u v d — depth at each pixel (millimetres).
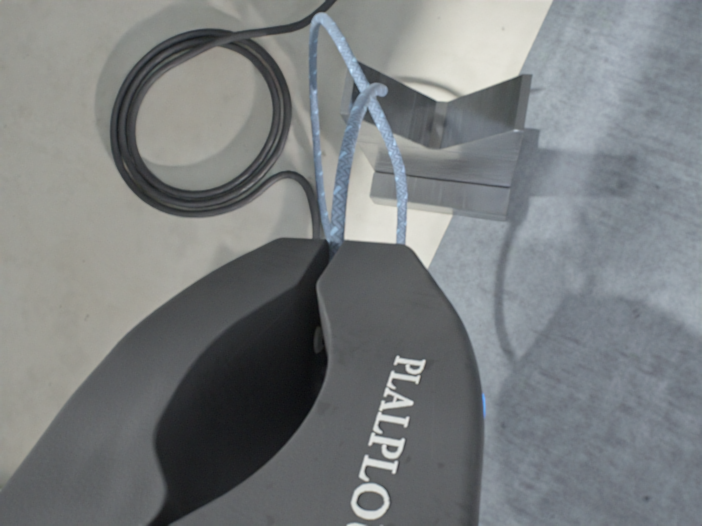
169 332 106
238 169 294
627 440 249
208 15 306
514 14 278
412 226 276
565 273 260
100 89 313
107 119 310
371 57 288
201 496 105
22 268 309
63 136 313
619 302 255
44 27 323
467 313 266
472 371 94
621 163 261
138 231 300
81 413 91
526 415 257
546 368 258
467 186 258
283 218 287
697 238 253
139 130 306
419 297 114
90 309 300
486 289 266
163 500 78
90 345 298
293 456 82
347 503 75
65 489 80
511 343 261
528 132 270
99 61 314
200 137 300
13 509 78
